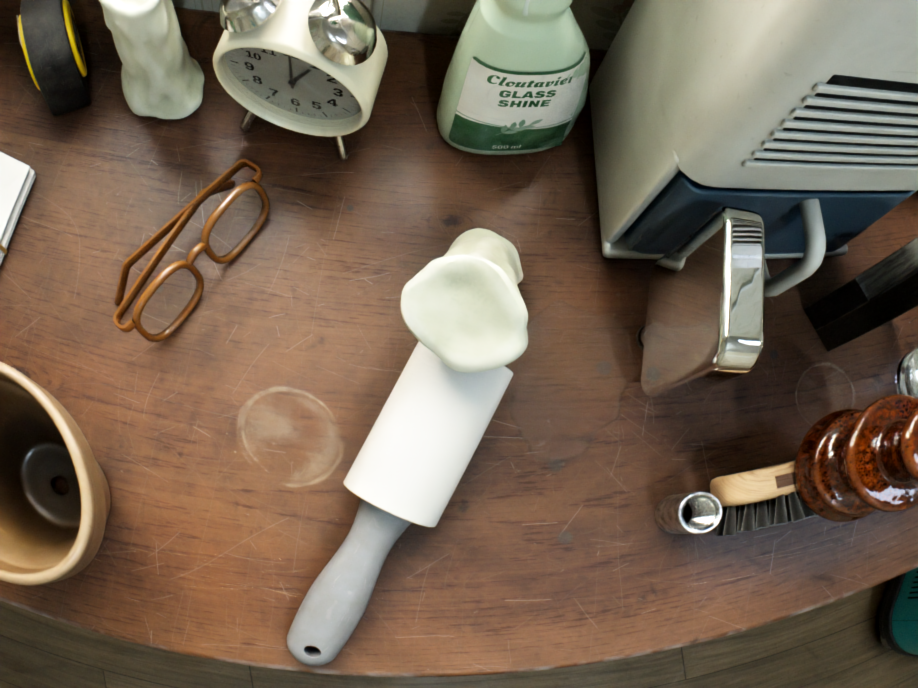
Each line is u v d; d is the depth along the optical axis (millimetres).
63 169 365
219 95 441
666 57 394
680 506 318
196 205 366
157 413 296
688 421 387
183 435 294
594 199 476
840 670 820
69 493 235
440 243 425
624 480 352
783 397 411
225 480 286
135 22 342
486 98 420
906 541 346
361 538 268
